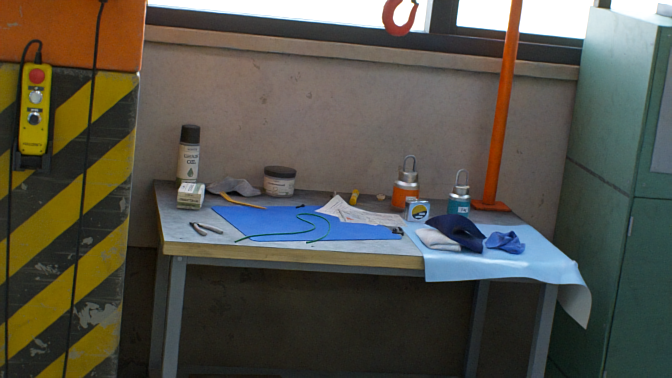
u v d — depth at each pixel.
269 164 4.174
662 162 3.788
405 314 4.395
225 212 3.758
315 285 4.306
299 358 4.359
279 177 4.013
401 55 4.133
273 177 4.018
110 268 3.354
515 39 4.104
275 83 4.113
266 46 4.042
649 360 3.948
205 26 4.011
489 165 4.202
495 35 4.224
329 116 4.173
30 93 3.136
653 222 3.835
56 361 3.387
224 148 4.132
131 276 4.177
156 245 4.168
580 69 4.243
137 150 4.080
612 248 3.894
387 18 1.945
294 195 4.079
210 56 4.051
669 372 3.972
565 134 4.346
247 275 4.252
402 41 4.144
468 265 3.557
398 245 3.634
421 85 4.207
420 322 4.413
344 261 3.516
